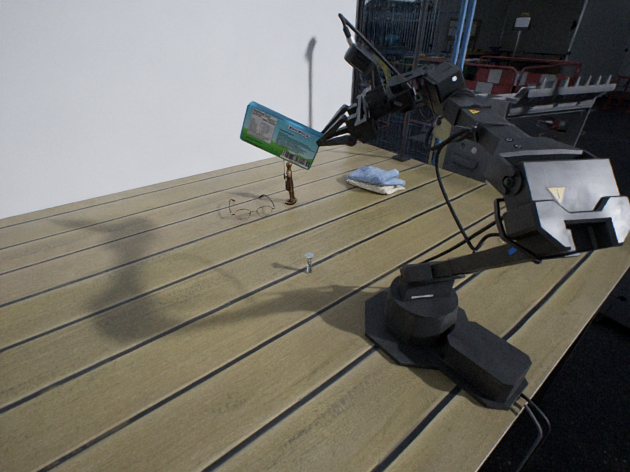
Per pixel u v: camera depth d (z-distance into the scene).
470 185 1.256
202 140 1.269
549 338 0.631
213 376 0.553
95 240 0.898
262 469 0.437
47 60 0.910
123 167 1.138
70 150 1.026
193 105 1.196
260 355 0.590
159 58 1.071
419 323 0.572
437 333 0.578
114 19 0.962
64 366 0.565
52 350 0.592
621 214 0.289
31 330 0.631
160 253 0.851
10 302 0.693
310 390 0.534
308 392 0.531
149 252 0.854
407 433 0.479
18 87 0.897
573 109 1.779
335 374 0.559
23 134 0.943
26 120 0.935
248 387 0.537
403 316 0.586
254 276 0.777
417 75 0.522
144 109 1.105
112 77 1.016
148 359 0.579
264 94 1.349
